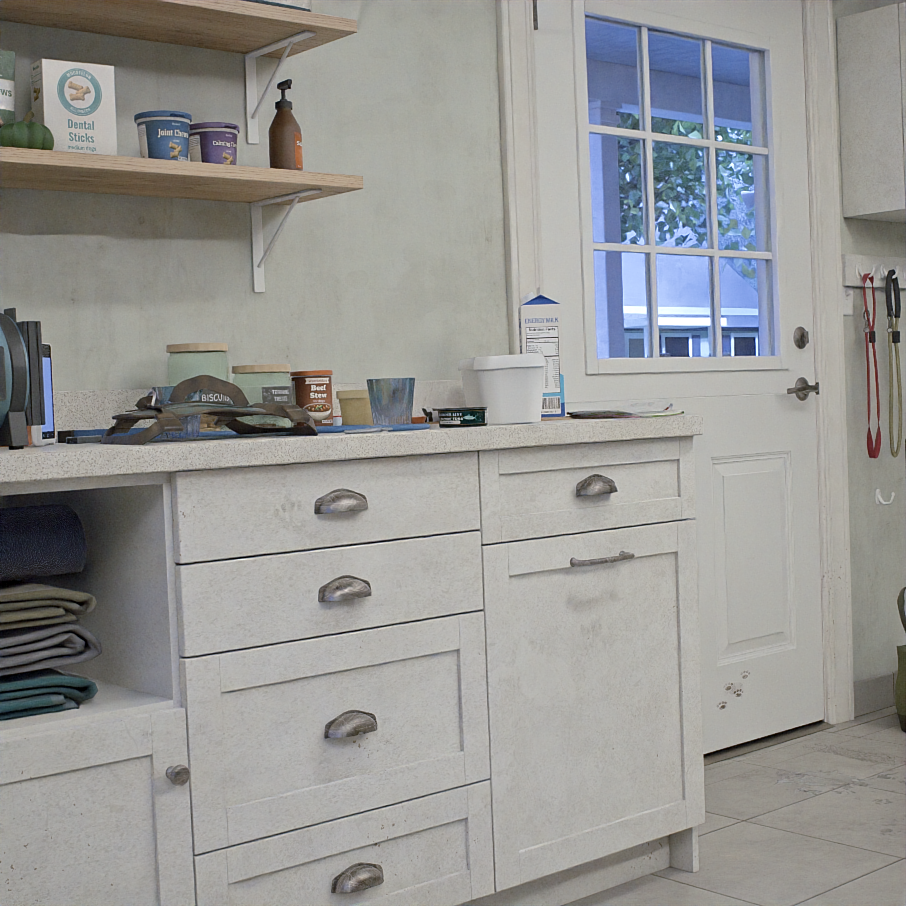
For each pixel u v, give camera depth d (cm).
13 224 254.6
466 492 246.3
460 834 246.7
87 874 202.4
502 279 329.3
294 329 293.0
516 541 254.7
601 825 268.5
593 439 262.6
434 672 242.9
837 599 409.6
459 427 251.8
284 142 272.8
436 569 242.1
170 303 274.8
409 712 239.5
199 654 213.2
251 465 216.2
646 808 276.8
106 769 204.3
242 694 218.8
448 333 319.1
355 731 228.1
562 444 262.5
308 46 281.0
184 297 276.8
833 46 407.3
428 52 315.2
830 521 408.1
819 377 405.0
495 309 327.9
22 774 195.5
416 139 313.1
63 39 260.5
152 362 272.4
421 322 314.2
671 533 279.9
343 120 300.6
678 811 281.6
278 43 275.7
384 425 252.0
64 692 208.5
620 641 272.0
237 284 284.3
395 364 309.6
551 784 260.5
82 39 262.9
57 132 245.5
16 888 195.7
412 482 238.8
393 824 236.4
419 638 239.9
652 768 277.8
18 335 215.9
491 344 327.2
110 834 204.7
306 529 225.3
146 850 208.4
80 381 263.0
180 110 276.0
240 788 218.6
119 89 267.7
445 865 244.6
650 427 272.4
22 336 216.5
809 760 370.9
